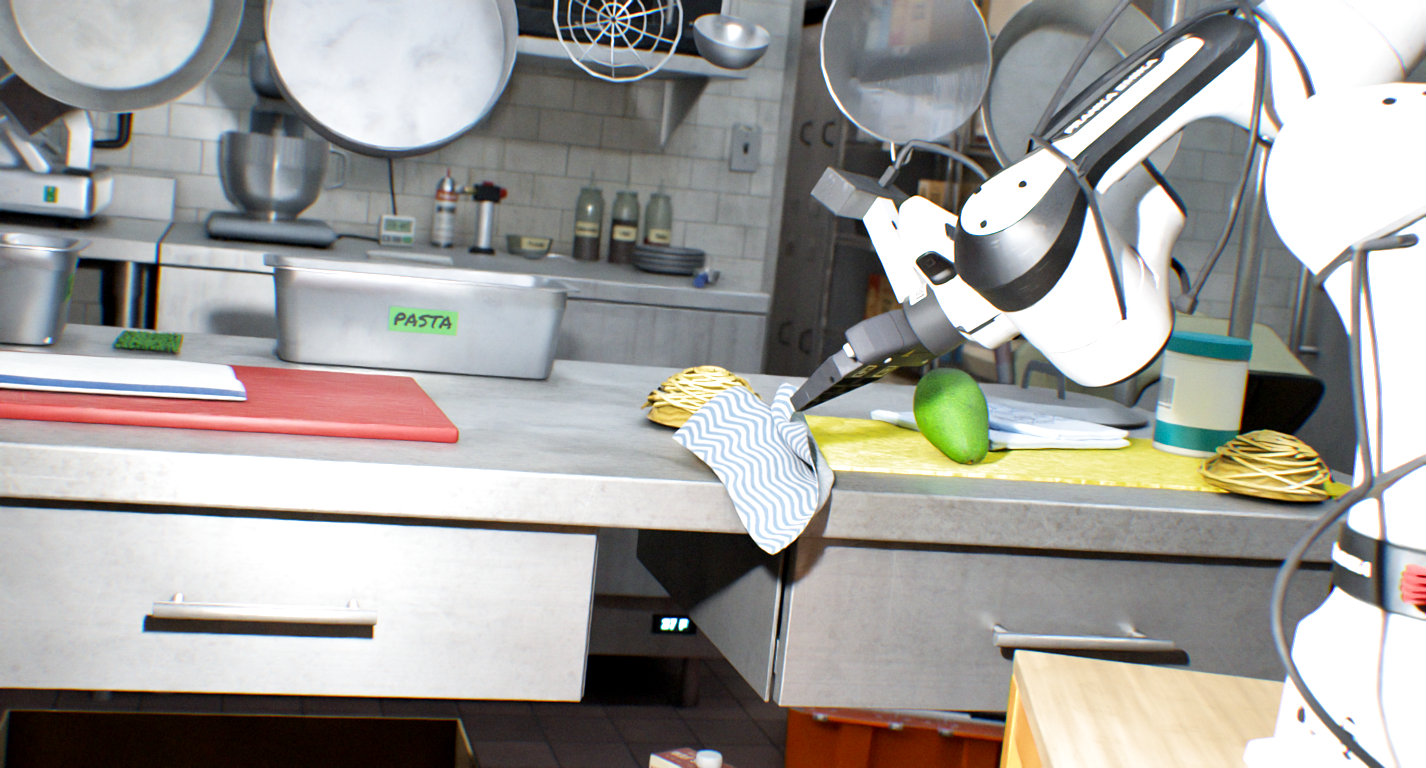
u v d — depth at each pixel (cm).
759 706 394.4
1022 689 114.7
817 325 754.6
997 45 204.3
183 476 128.5
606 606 377.2
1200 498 155.4
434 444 142.4
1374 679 93.1
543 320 186.7
